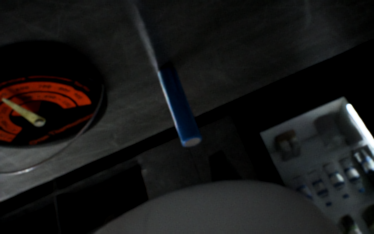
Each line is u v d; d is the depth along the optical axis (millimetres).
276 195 70
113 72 178
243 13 176
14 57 147
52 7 137
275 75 234
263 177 2701
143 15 155
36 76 150
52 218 2625
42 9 137
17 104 160
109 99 194
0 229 2473
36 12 137
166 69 186
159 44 173
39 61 150
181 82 204
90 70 167
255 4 174
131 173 2426
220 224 61
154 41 170
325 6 194
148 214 69
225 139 2237
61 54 157
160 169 2243
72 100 170
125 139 235
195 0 158
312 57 232
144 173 2254
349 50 2434
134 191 2658
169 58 184
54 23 143
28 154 211
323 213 73
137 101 205
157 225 65
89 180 2337
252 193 69
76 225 2426
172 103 177
